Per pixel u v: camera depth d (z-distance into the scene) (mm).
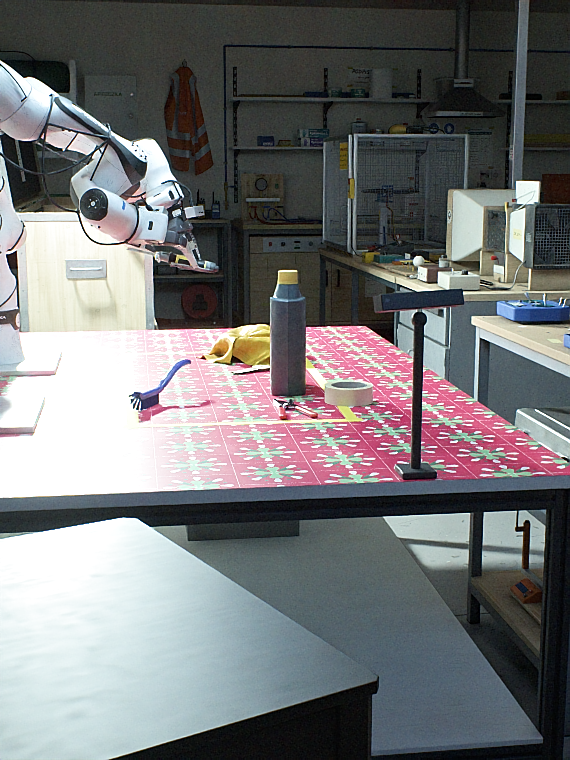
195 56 7768
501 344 2748
